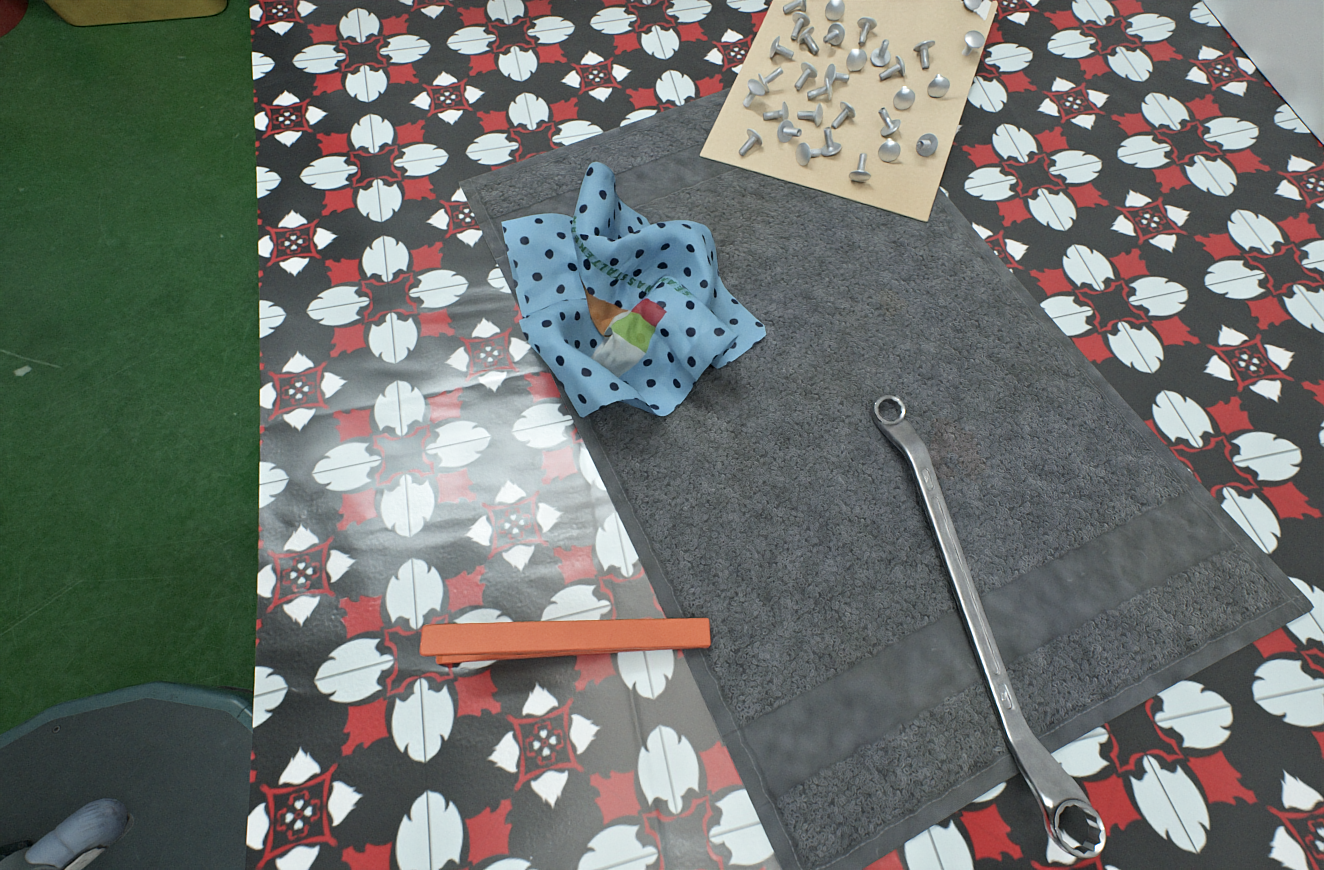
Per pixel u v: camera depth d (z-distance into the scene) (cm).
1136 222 52.4
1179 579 41.0
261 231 51.2
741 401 45.5
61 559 118.8
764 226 51.5
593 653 38.6
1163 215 52.6
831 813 35.8
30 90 161.4
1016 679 38.6
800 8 60.6
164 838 81.5
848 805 36.0
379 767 36.9
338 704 38.1
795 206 52.4
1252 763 37.7
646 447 44.0
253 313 138.9
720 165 54.0
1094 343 48.1
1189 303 49.4
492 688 38.5
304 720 37.8
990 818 36.3
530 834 35.7
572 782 36.6
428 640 35.1
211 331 137.0
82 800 83.1
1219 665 39.6
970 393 45.9
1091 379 46.4
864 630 39.5
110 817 24.1
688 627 38.3
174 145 156.2
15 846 80.9
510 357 47.2
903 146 54.5
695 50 59.8
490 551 41.6
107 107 160.1
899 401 44.5
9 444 127.0
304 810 36.1
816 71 56.0
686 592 40.3
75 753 85.1
